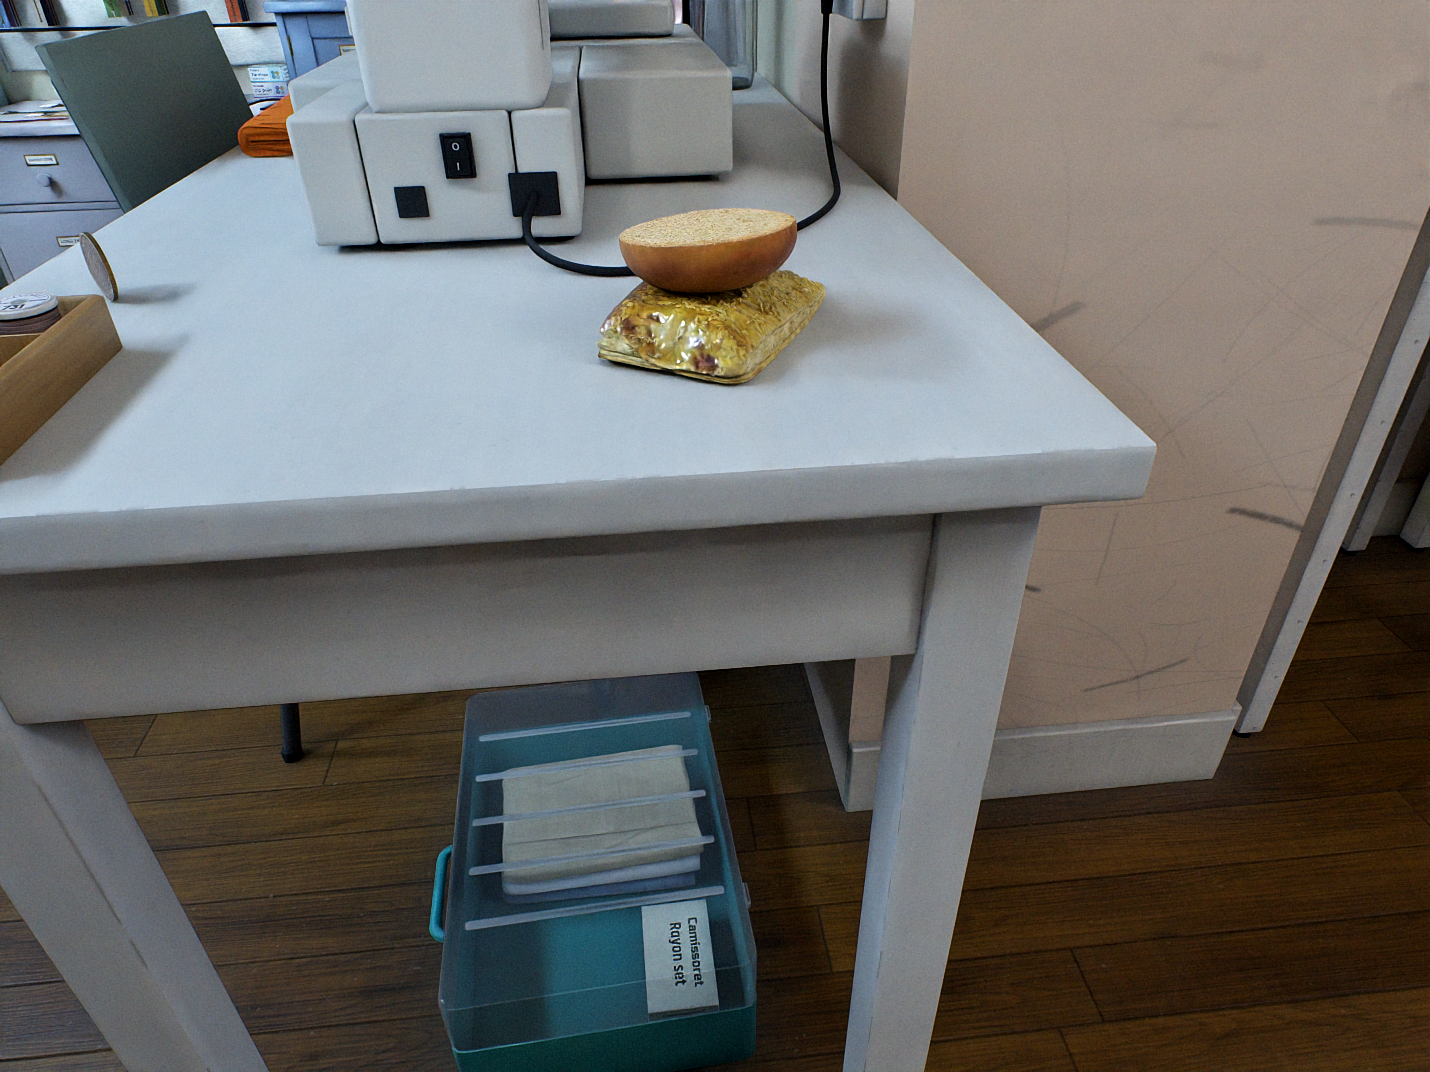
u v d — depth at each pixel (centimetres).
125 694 45.5
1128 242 81.3
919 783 54.1
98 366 47.5
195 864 111.3
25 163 243.0
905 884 59.2
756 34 143.5
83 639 43.5
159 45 98.9
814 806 117.4
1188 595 104.5
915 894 59.9
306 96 73.3
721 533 43.9
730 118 77.4
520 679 47.5
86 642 43.6
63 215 250.7
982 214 78.7
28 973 100.0
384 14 56.2
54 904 52.2
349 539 37.9
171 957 58.8
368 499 37.0
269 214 73.3
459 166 60.6
